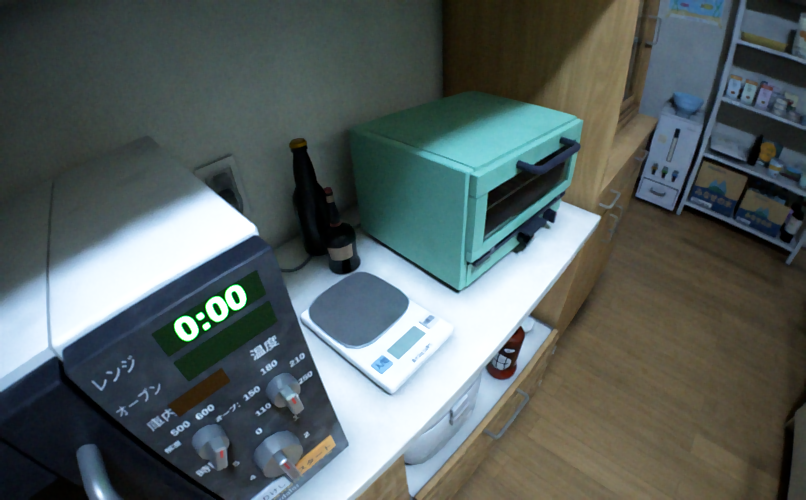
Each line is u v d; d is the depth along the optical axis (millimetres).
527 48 697
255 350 229
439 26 806
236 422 241
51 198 300
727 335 1476
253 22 505
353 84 709
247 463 269
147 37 401
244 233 217
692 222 2269
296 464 324
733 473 968
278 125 628
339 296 569
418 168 528
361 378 489
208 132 537
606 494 1028
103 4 336
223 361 212
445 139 552
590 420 1263
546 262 659
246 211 647
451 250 561
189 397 200
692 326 1555
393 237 672
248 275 202
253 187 645
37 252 215
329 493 365
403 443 413
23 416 119
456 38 803
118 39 373
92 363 145
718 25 1783
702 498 933
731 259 1922
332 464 393
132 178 305
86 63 355
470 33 770
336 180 790
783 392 1166
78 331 154
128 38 382
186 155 525
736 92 1699
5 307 166
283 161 670
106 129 414
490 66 783
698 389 1282
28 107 320
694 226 2228
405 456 704
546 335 1025
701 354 1418
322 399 312
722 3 1684
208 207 243
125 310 169
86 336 154
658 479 1029
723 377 1301
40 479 131
